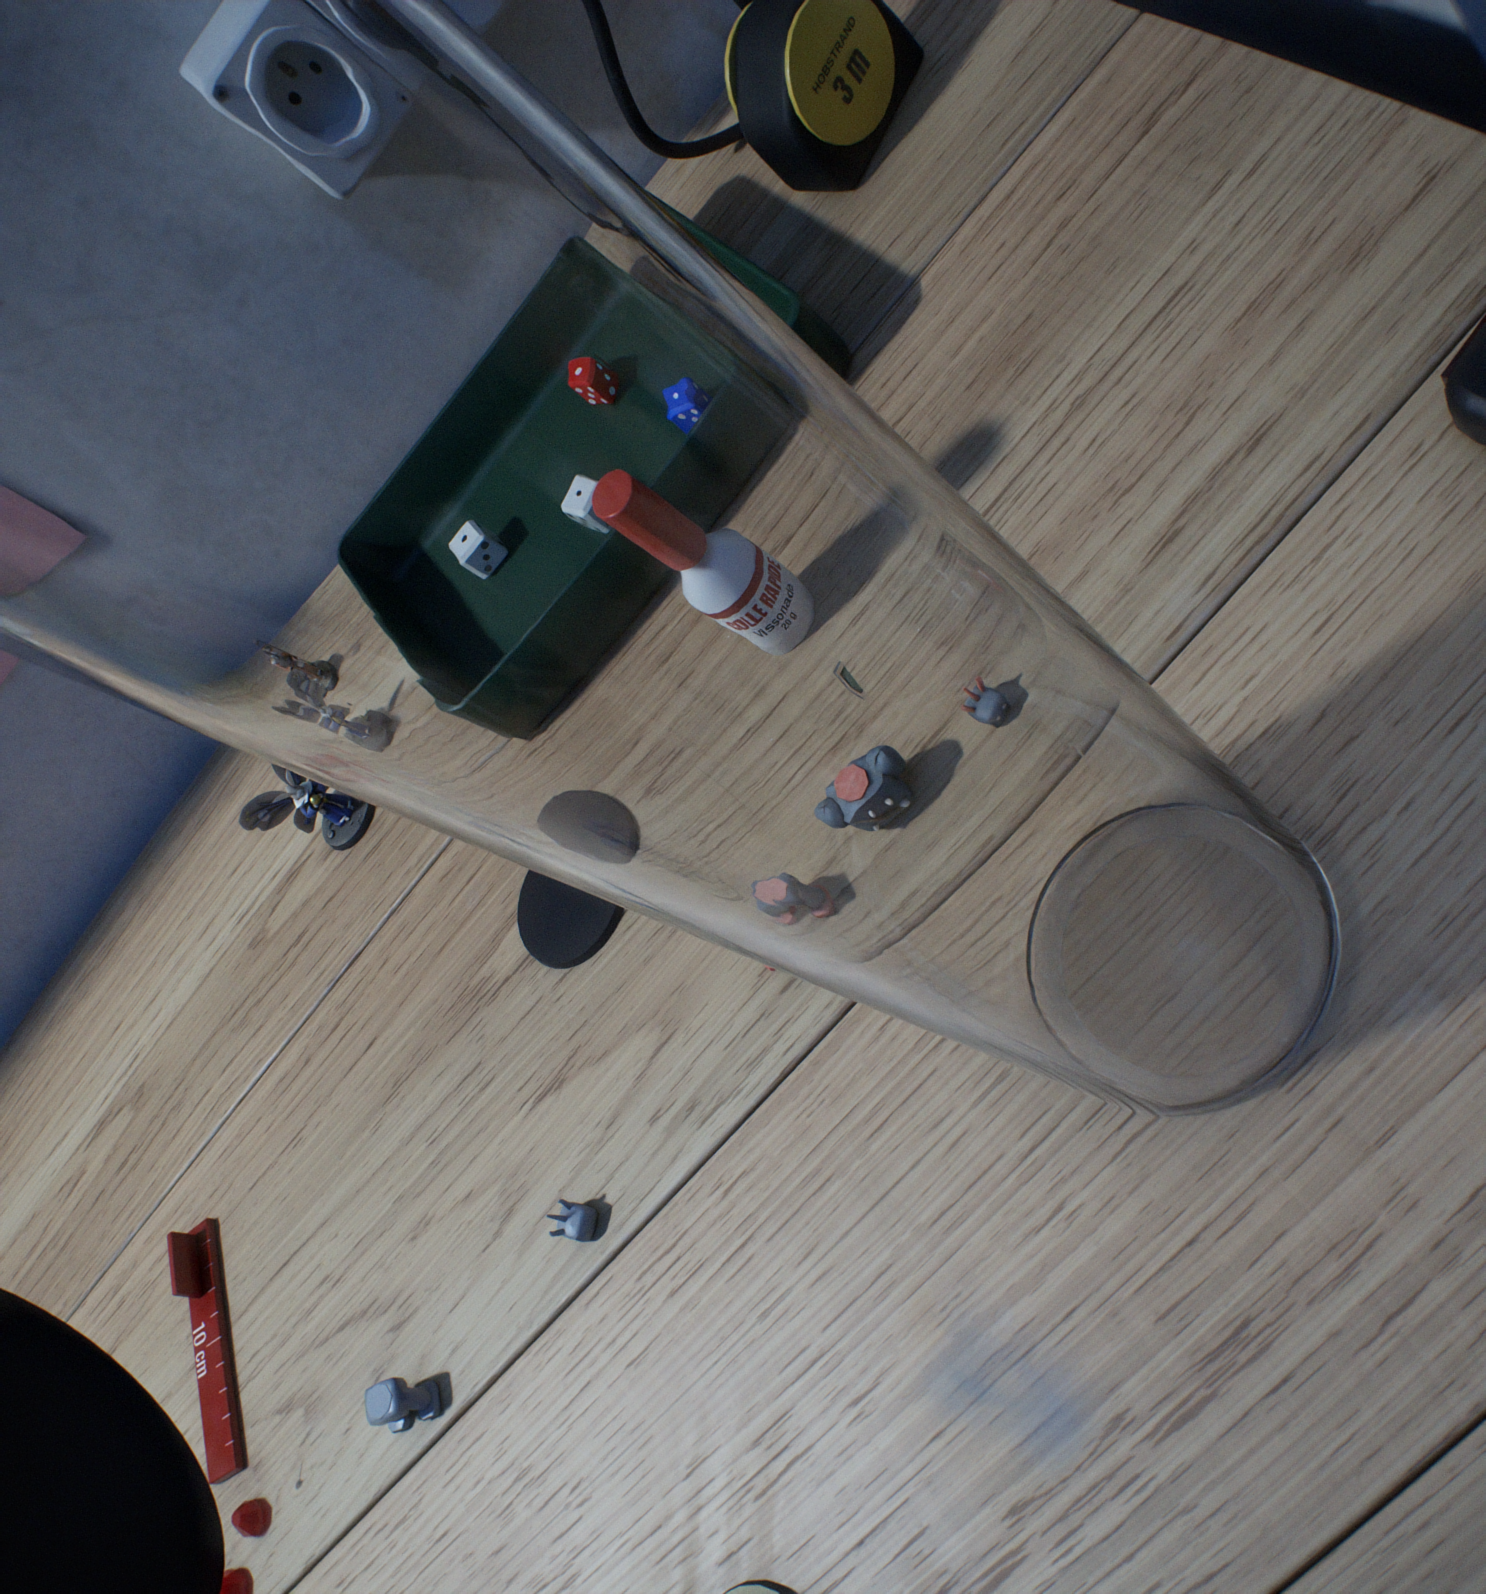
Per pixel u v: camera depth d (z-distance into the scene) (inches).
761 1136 15.67
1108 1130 13.21
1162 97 16.90
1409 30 19.03
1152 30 17.36
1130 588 14.98
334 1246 19.54
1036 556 15.89
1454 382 12.60
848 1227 14.61
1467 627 12.56
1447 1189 11.18
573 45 21.77
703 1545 14.40
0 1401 4.30
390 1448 17.62
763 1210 15.33
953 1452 13.08
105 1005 25.74
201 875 25.02
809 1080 15.52
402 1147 19.32
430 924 20.49
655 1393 15.41
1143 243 16.36
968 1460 12.97
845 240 19.72
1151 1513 11.78
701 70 23.01
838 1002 15.62
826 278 19.70
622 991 17.69
